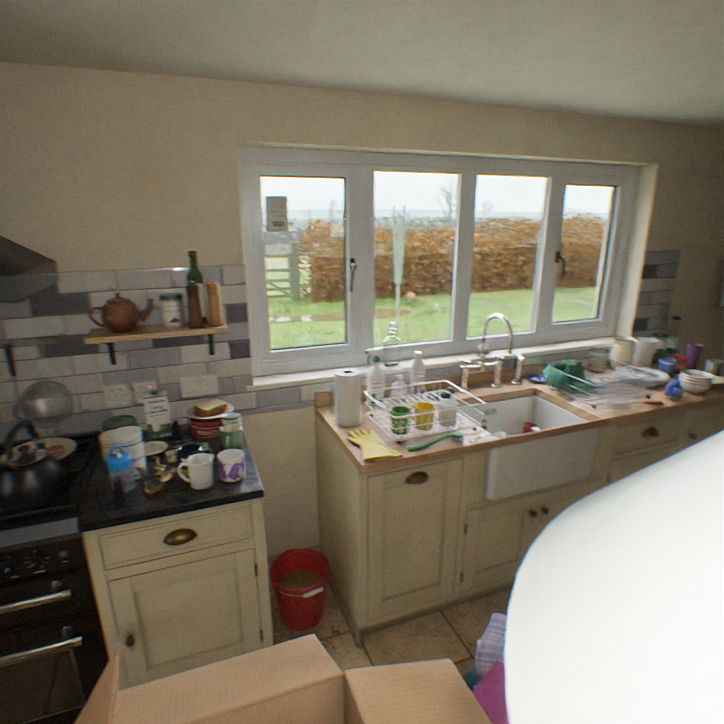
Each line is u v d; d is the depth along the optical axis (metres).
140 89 1.686
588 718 0.105
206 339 2.005
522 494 2.113
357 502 1.822
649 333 2.950
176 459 1.752
